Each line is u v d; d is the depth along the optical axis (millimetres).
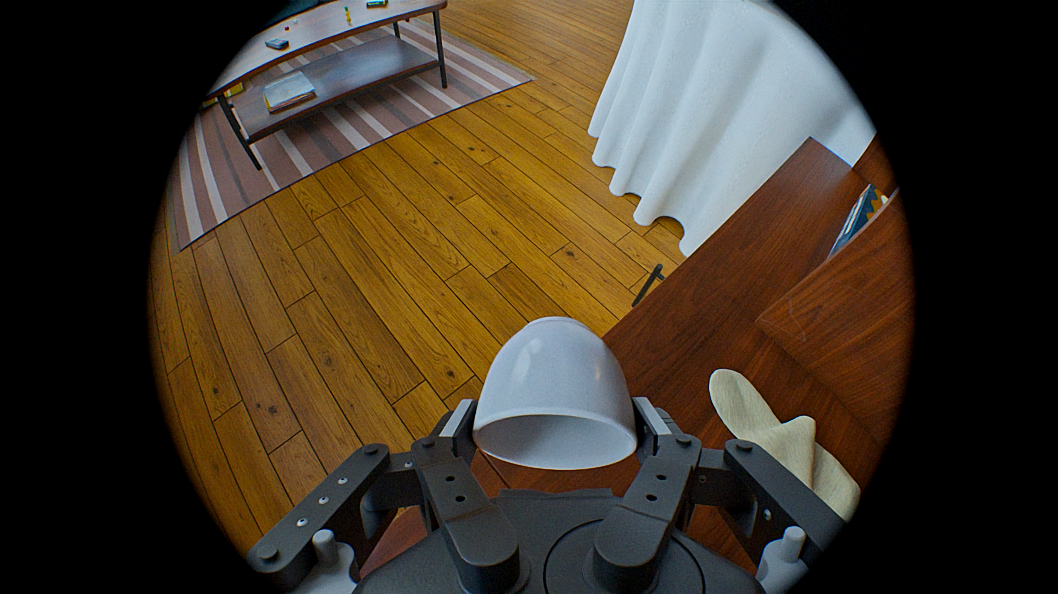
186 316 961
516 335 152
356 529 85
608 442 155
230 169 1319
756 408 365
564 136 1532
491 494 311
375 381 912
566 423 175
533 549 68
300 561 62
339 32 1144
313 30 1172
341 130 1472
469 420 139
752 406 366
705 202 1069
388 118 1531
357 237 1162
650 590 55
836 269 304
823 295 329
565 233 1228
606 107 1404
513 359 136
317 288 1048
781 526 71
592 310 1069
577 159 1450
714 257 478
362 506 106
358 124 1500
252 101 1333
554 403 115
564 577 60
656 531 61
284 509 728
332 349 949
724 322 423
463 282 1093
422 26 2156
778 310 384
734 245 494
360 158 1381
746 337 414
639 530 62
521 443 166
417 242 1165
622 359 390
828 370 369
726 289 450
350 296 1041
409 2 1333
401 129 1488
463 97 1653
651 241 1234
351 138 1442
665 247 1224
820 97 678
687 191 1158
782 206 552
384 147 1425
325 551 67
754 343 410
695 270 464
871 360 315
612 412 119
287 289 1039
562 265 1152
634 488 78
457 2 2482
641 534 61
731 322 424
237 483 742
